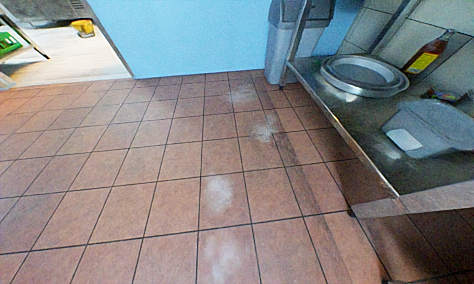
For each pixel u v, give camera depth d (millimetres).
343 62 722
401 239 436
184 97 952
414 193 295
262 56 1103
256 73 1137
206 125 778
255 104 884
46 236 464
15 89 1087
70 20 2704
